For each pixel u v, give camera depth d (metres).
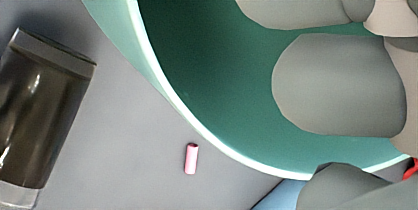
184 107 0.366
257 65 0.565
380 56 0.163
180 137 0.666
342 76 0.164
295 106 0.170
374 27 0.147
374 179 0.175
